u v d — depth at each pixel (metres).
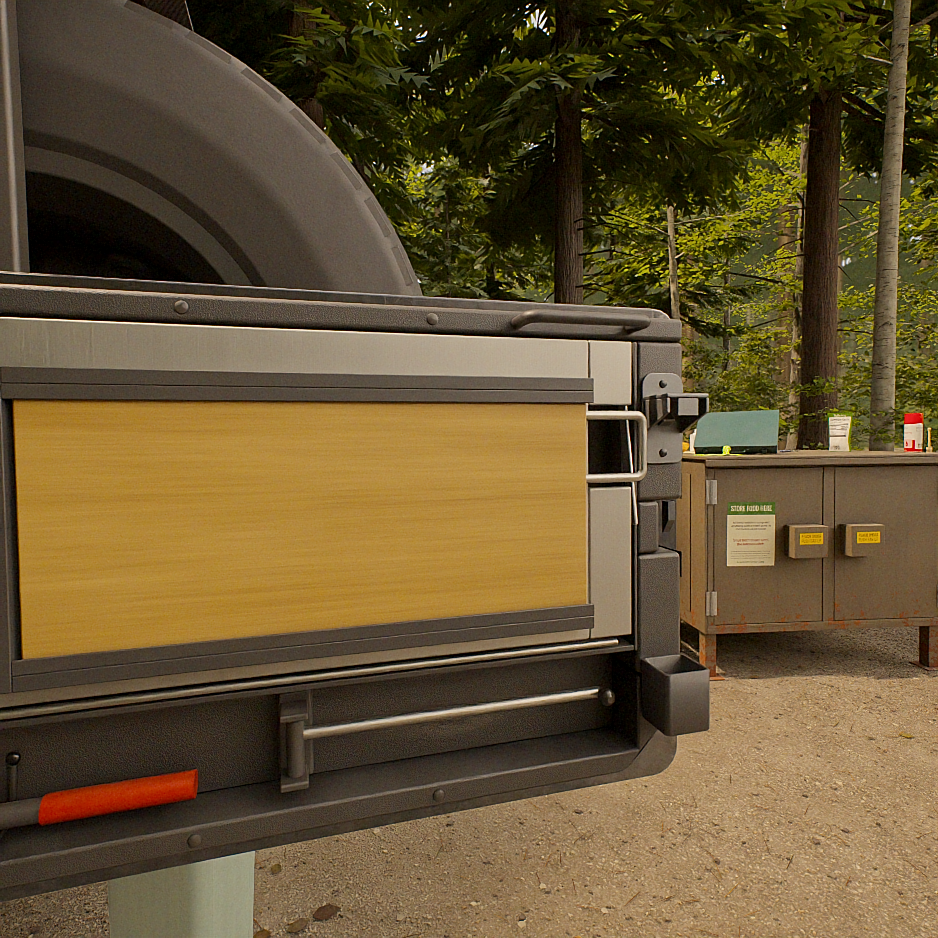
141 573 0.406
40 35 0.520
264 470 0.425
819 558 2.513
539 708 0.572
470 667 0.499
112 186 0.555
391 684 0.532
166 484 0.408
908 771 1.819
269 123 0.574
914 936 1.230
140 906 0.971
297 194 0.580
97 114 0.537
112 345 0.407
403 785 0.498
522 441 0.477
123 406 0.399
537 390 0.476
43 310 0.413
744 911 1.290
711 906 1.303
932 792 1.714
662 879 1.381
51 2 0.524
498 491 0.473
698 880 1.378
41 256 0.653
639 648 0.549
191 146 0.555
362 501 0.444
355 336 0.450
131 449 0.401
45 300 0.413
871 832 1.543
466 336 0.475
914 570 2.557
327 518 0.438
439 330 0.490
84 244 0.667
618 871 1.401
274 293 0.518
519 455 0.477
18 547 0.386
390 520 0.451
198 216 0.570
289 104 0.592
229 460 0.418
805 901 1.318
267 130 0.573
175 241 0.579
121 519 0.401
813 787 1.736
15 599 0.391
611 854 1.463
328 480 0.437
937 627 2.602
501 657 0.500
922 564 2.559
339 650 0.440
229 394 0.413
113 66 0.535
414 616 0.458
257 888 1.369
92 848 0.432
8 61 0.480
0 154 0.478
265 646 0.426
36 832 0.448
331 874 1.407
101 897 1.354
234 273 0.584
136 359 0.411
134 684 0.418
